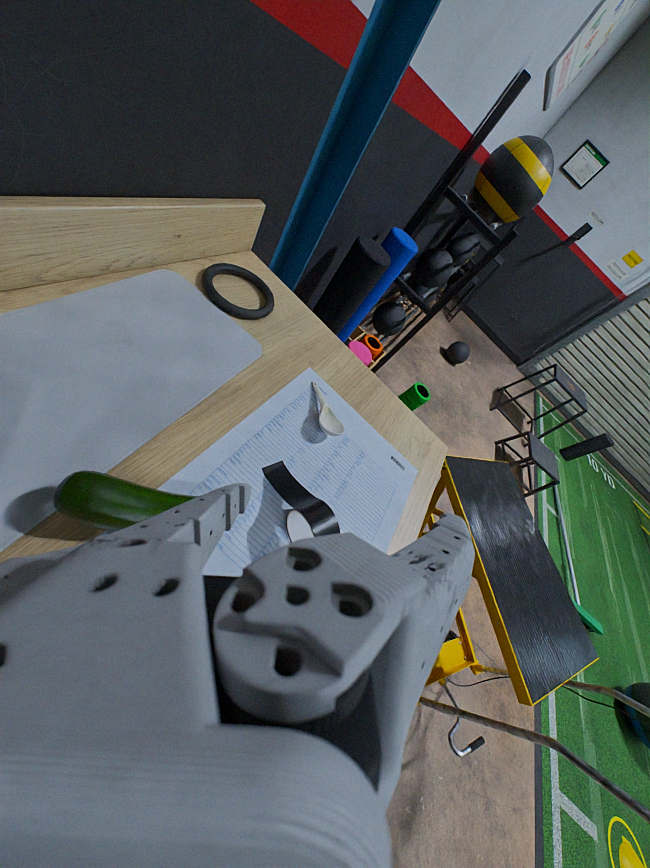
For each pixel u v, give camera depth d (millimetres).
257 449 413
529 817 1216
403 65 613
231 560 328
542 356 3849
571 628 973
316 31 416
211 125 403
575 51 1444
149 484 324
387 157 844
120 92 308
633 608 2464
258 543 352
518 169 1323
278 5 357
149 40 295
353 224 1017
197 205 459
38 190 317
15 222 305
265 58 391
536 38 1010
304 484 424
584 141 2810
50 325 350
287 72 429
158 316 434
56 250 354
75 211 338
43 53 252
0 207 290
